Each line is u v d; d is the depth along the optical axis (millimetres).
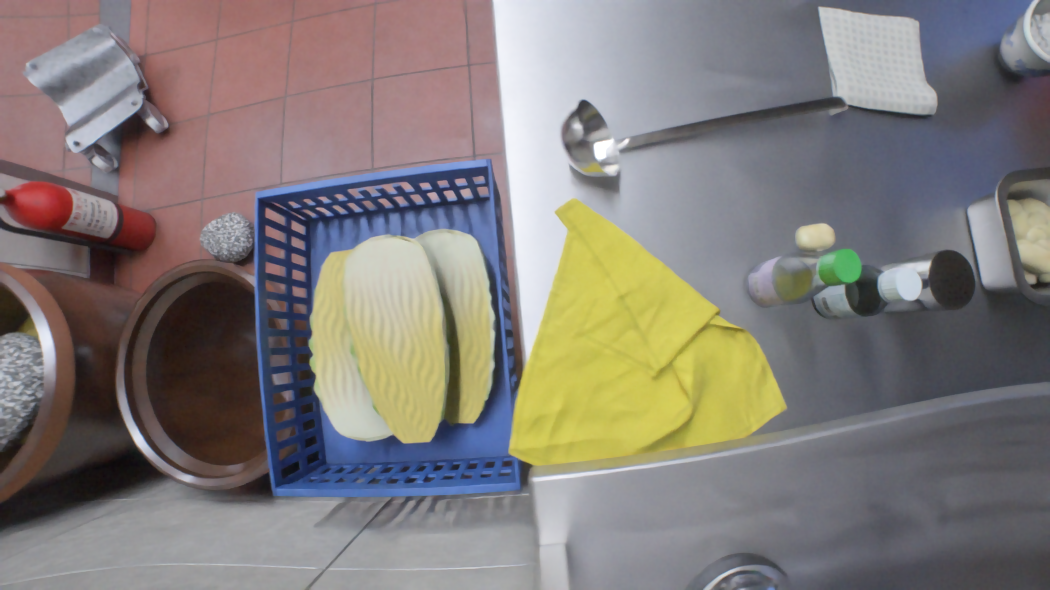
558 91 526
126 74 1304
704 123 506
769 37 535
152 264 1322
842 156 519
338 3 1407
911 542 303
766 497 308
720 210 512
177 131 1367
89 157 1266
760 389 491
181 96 1380
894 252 507
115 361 824
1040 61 486
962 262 404
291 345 749
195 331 984
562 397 492
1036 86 529
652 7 539
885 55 528
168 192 1346
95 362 780
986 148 521
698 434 487
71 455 765
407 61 1380
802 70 530
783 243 508
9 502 925
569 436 488
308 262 844
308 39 1394
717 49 533
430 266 692
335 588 513
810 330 498
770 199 513
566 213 506
